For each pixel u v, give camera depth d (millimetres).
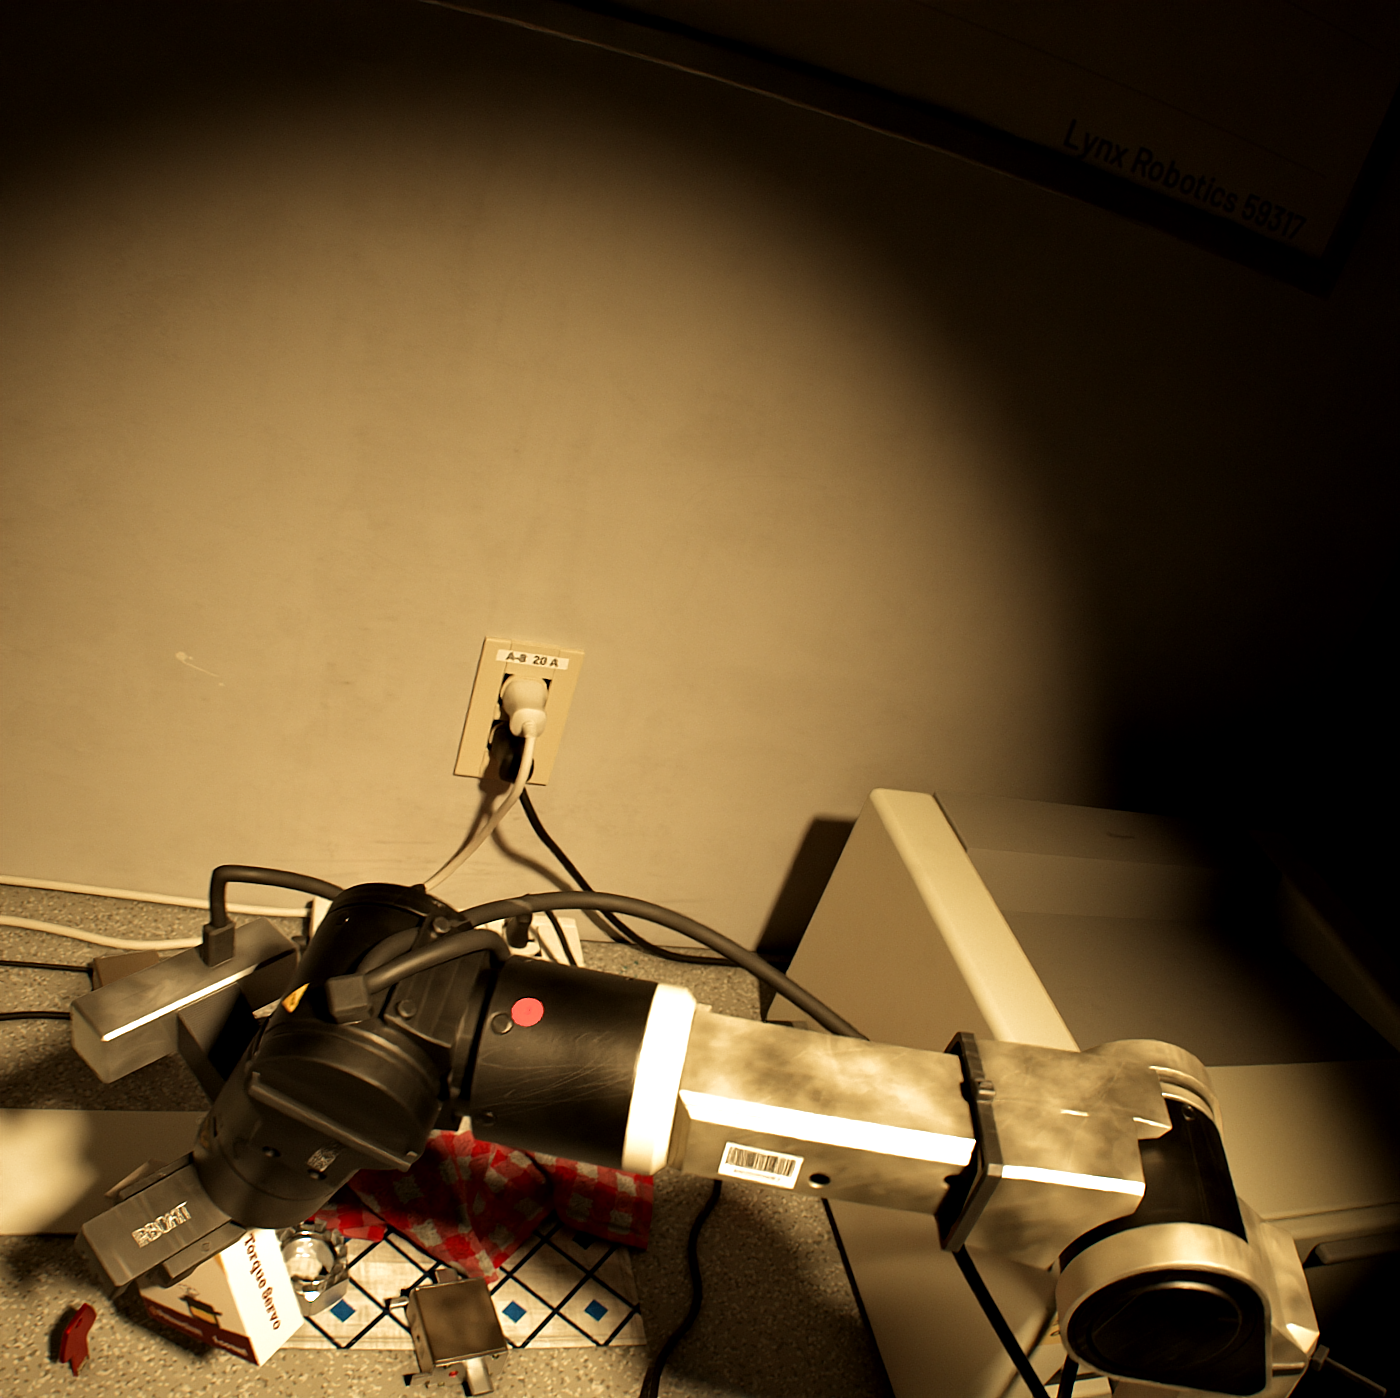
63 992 766
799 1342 707
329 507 733
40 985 764
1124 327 774
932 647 889
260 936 462
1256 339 799
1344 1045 753
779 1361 692
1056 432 809
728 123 654
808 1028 867
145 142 593
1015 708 939
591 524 777
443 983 345
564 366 715
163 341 654
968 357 765
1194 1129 348
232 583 746
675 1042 334
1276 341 803
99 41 559
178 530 719
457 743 849
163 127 591
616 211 670
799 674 877
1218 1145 350
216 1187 407
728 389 745
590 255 681
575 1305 687
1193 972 804
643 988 351
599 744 875
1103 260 744
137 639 752
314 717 813
